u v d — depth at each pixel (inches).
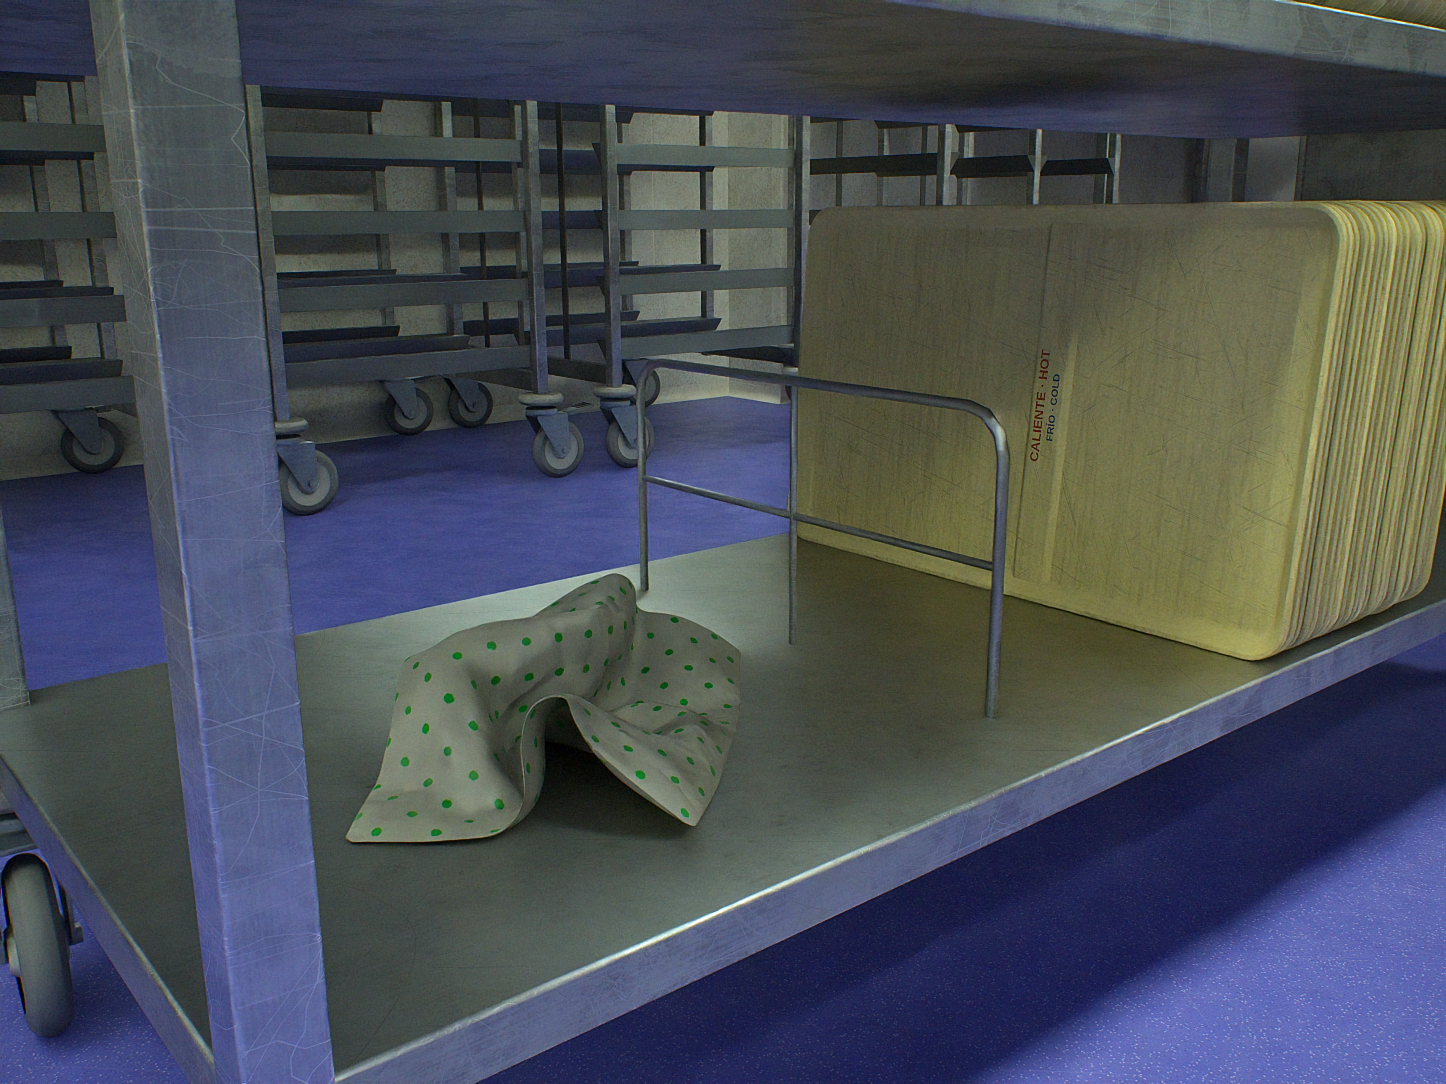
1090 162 143.76
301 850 18.39
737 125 149.12
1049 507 42.67
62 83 106.86
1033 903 41.36
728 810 28.11
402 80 35.18
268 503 17.15
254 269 16.47
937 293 45.92
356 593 75.61
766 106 44.46
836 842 26.66
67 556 84.17
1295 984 36.96
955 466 45.85
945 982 37.15
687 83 36.42
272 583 17.39
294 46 27.97
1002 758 30.71
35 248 107.87
